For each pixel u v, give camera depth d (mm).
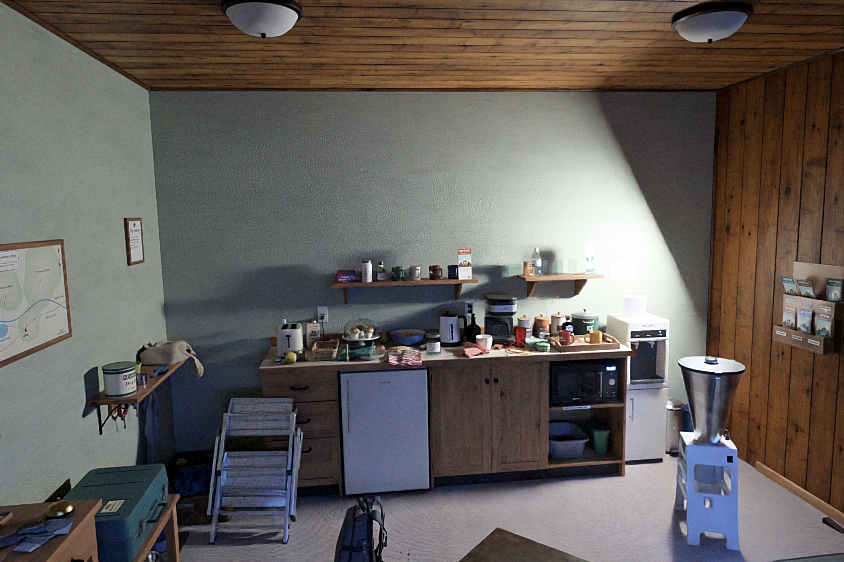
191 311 3984
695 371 3056
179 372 4024
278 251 4003
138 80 3554
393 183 4038
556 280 4257
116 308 3157
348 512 2767
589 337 3845
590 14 2533
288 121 3909
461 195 4102
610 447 4055
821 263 3351
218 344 4030
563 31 2767
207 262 3957
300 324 3876
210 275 3969
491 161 4098
